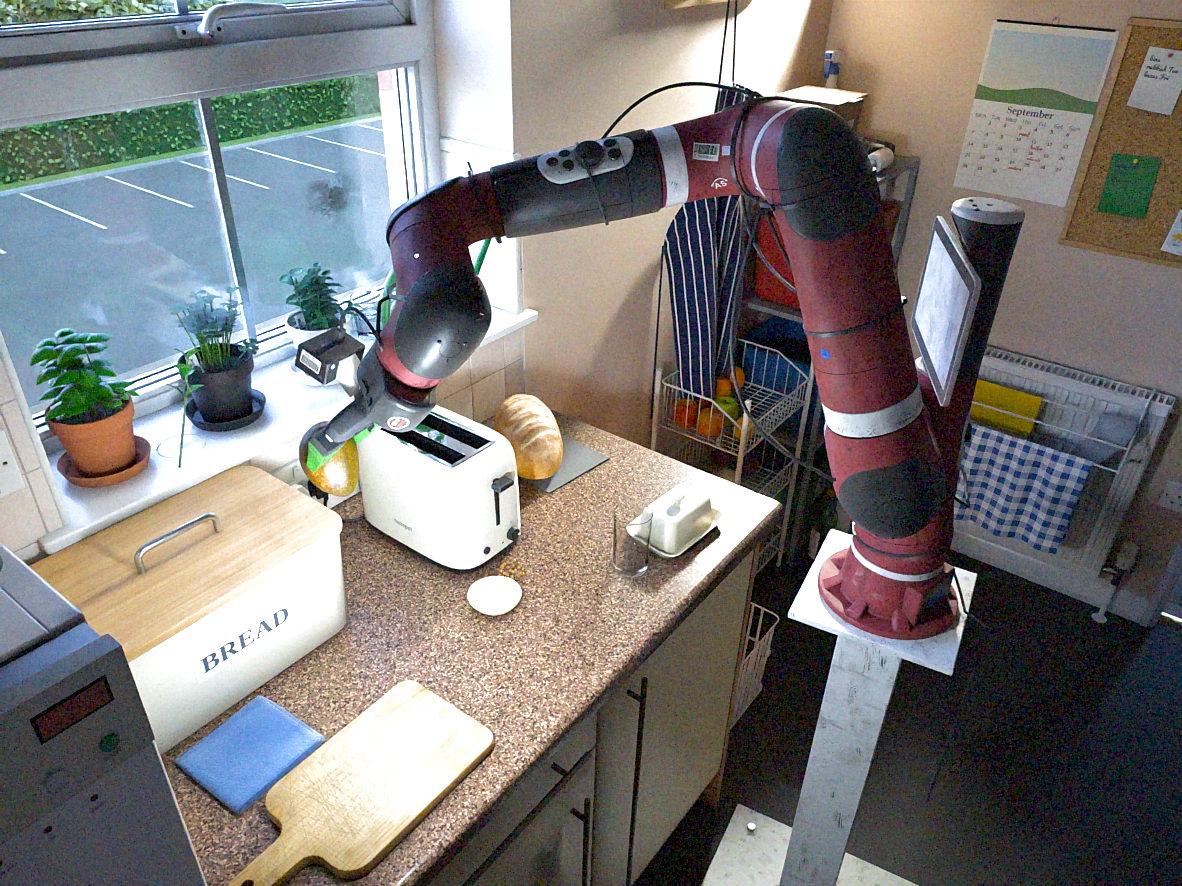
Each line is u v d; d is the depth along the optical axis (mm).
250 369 1380
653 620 1339
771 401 2694
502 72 1578
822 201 844
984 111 2365
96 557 1144
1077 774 2206
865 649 1371
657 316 2282
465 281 892
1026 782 2182
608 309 2090
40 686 637
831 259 867
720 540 1512
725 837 2019
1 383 1049
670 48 1932
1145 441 2371
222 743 1114
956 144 2448
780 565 2854
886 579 1271
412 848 1009
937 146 2481
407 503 1399
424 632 1306
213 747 1109
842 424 963
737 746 2253
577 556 1465
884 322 895
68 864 704
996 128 2364
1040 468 2349
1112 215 2279
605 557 1465
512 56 1555
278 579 1156
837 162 835
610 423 2284
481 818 1060
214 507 1243
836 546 1457
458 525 1361
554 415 1864
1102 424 2329
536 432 1632
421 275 895
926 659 1243
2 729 619
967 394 1136
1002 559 2870
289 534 1195
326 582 1234
